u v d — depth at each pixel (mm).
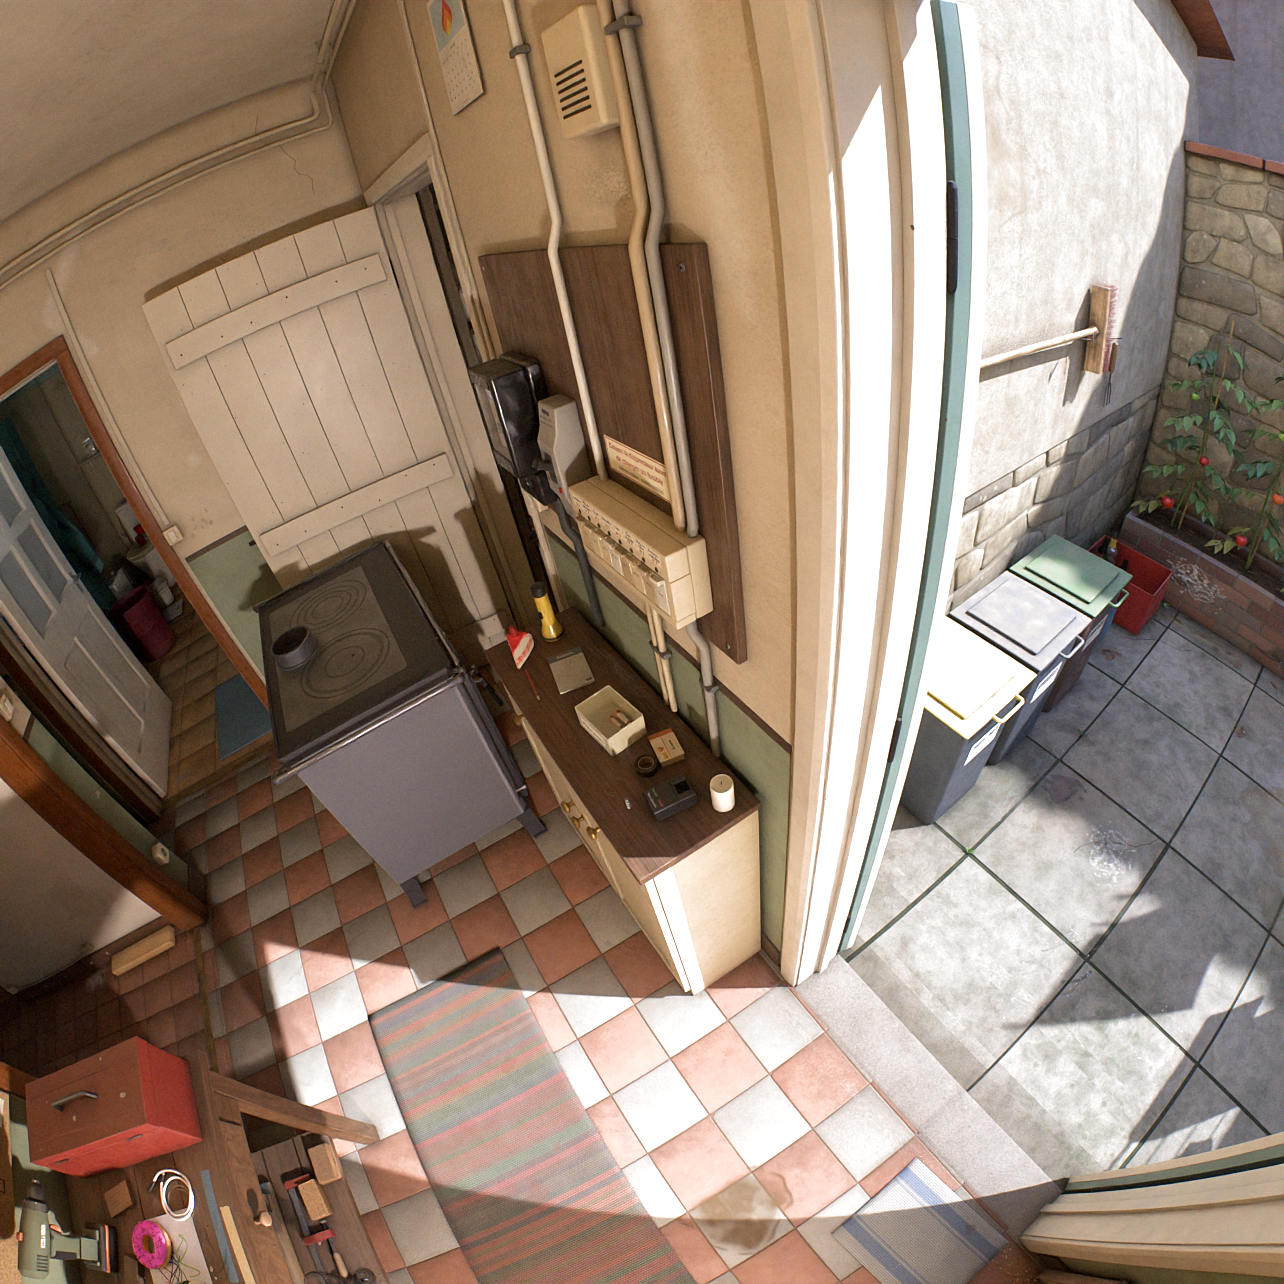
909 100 345
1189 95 1243
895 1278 935
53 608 2150
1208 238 1584
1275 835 1461
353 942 1919
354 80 1200
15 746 1307
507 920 1926
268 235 1622
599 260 701
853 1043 1450
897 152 384
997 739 1794
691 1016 1603
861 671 771
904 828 1926
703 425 703
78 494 3772
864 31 304
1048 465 1874
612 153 582
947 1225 1008
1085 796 1836
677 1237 1135
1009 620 1763
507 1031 1632
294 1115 1106
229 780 2618
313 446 1990
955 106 376
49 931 1659
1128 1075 1140
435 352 2035
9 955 1565
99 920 1792
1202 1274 362
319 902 2058
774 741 998
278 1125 1416
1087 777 1888
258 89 1255
